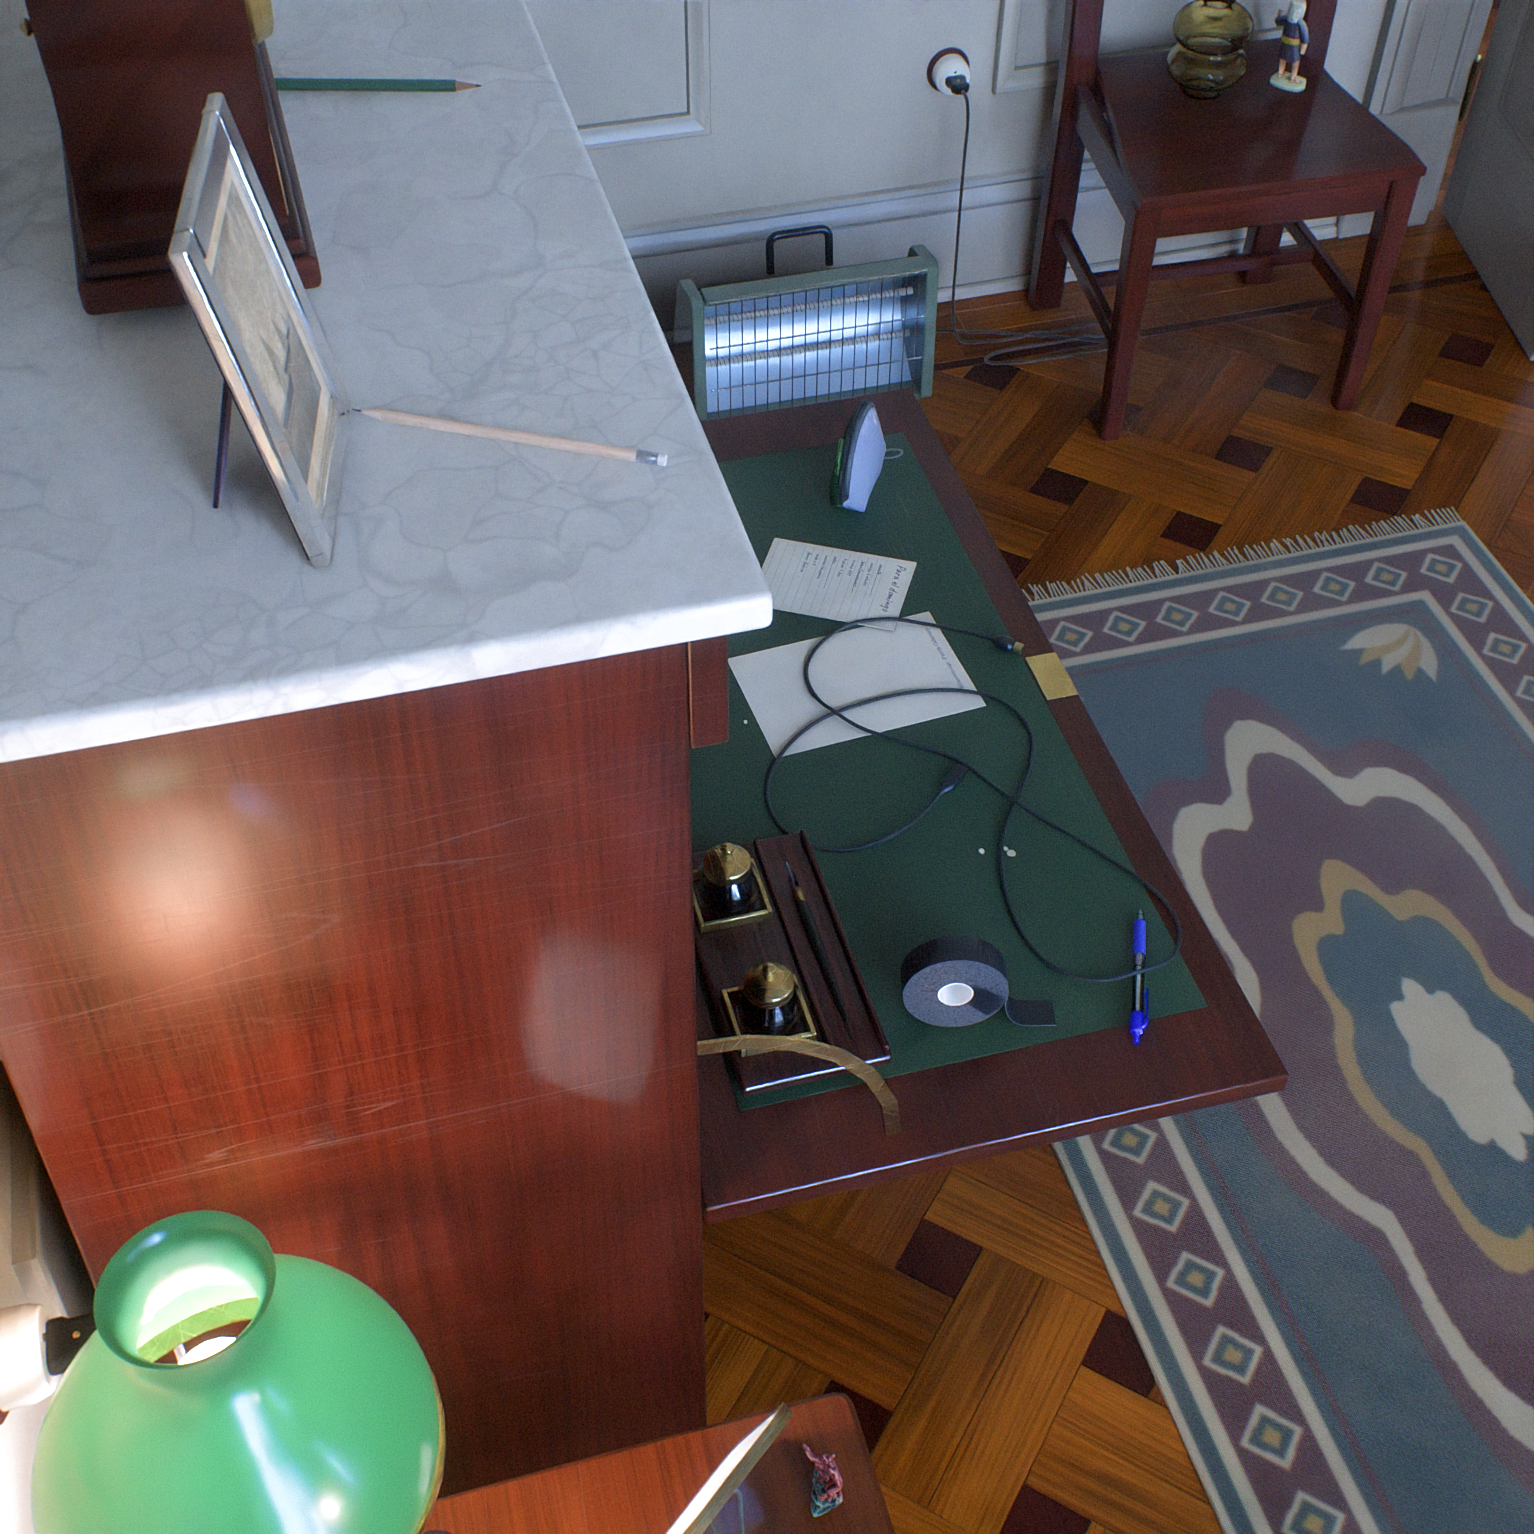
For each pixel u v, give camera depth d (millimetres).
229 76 1256
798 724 1909
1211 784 2905
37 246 1331
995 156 3618
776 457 2192
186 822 1133
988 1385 2277
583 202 1380
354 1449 1138
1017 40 3476
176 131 1258
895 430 2228
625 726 1172
